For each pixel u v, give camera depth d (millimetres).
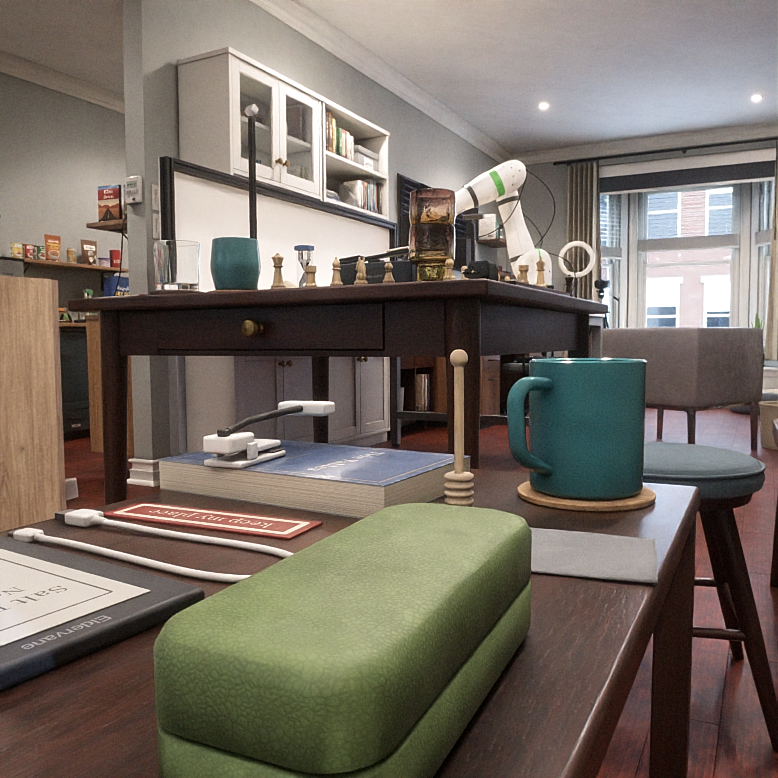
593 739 212
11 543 382
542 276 1538
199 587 314
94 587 312
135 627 282
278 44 4067
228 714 158
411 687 167
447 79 5331
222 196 3070
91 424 3547
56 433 1746
